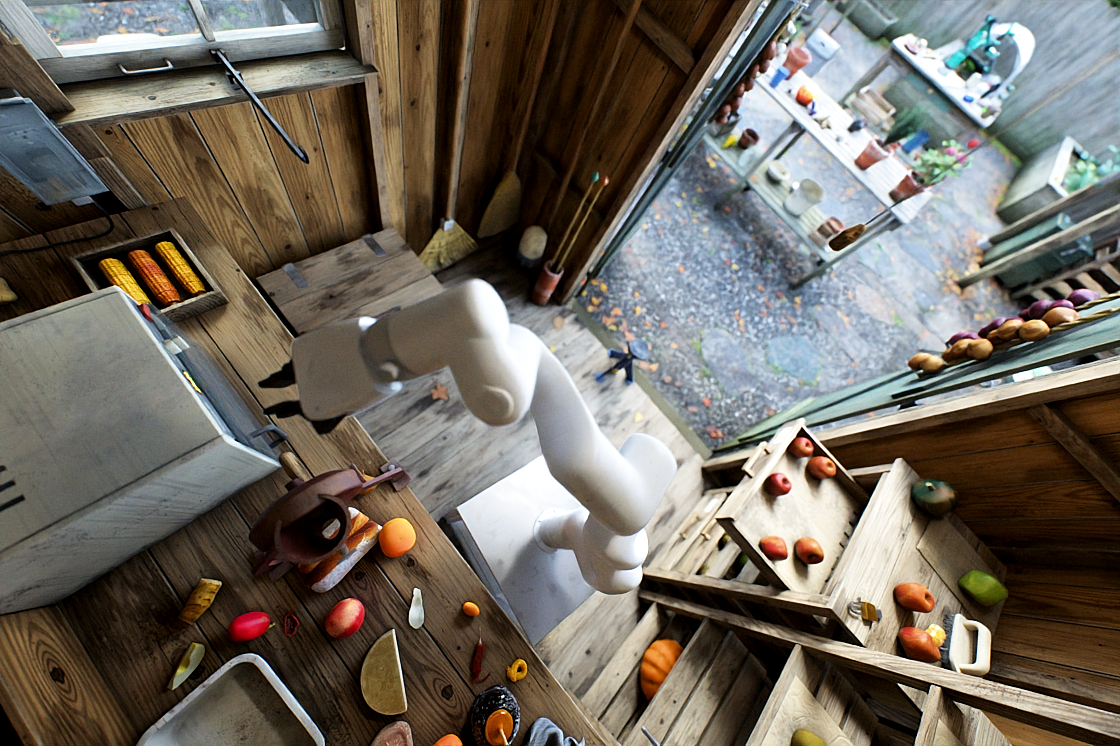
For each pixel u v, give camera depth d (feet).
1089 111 17.951
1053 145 18.871
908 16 20.171
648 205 6.311
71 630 2.131
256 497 2.625
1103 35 16.735
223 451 1.979
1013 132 19.793
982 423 3.815
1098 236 12.691
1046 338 3.812
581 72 4.818
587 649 5.436
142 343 1.968
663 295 8.593
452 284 7.028
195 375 2.346
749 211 10.839
